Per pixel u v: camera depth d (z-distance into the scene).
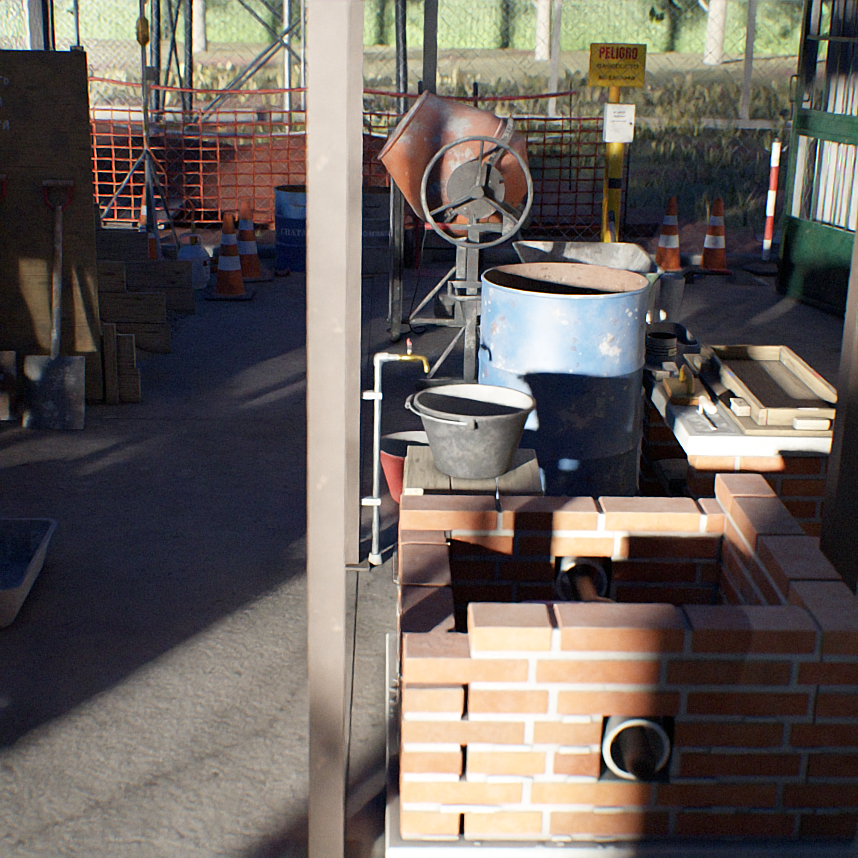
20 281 5.917
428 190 6.423
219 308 8.007
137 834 3.006
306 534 4.695
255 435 5.730
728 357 5.013
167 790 3.174
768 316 8.138
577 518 3.605
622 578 3.657
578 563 3.641
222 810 3.102
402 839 2.907
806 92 9.228
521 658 2.792
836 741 2.864
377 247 9.068
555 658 2.794
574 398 4.561
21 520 4.385
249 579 4.324
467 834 2.908
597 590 3.700
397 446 5.134
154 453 5.478
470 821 2.894
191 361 6.849
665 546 3.631
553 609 2.871
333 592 2.708
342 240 2.506
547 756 2.859
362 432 5.802
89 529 4.693
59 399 5.734
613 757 2.904
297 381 6.541
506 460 3.888
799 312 8.264
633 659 2.799
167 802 3.127
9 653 3.808
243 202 8.691
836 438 3.434
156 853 2.942
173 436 5.692
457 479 3.877
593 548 3.631
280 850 2.962
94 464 5.335
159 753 3.327
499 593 3.660
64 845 2.961
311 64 2.414
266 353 7.035
